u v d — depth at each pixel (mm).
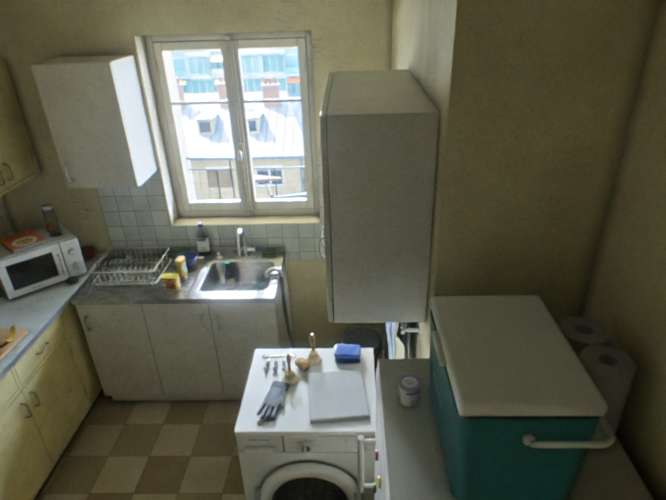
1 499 2428
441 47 1292
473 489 1066
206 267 3236
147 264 3312
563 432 969
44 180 3232
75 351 3085
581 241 1370
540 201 1318
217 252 3419
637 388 1200
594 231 1354
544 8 1106
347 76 1907
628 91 1183
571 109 1206
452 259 1407
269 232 3356
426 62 1546
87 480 2867
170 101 3099
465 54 1154
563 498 1075
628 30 1122
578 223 1345
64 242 3044
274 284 3020
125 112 2738
